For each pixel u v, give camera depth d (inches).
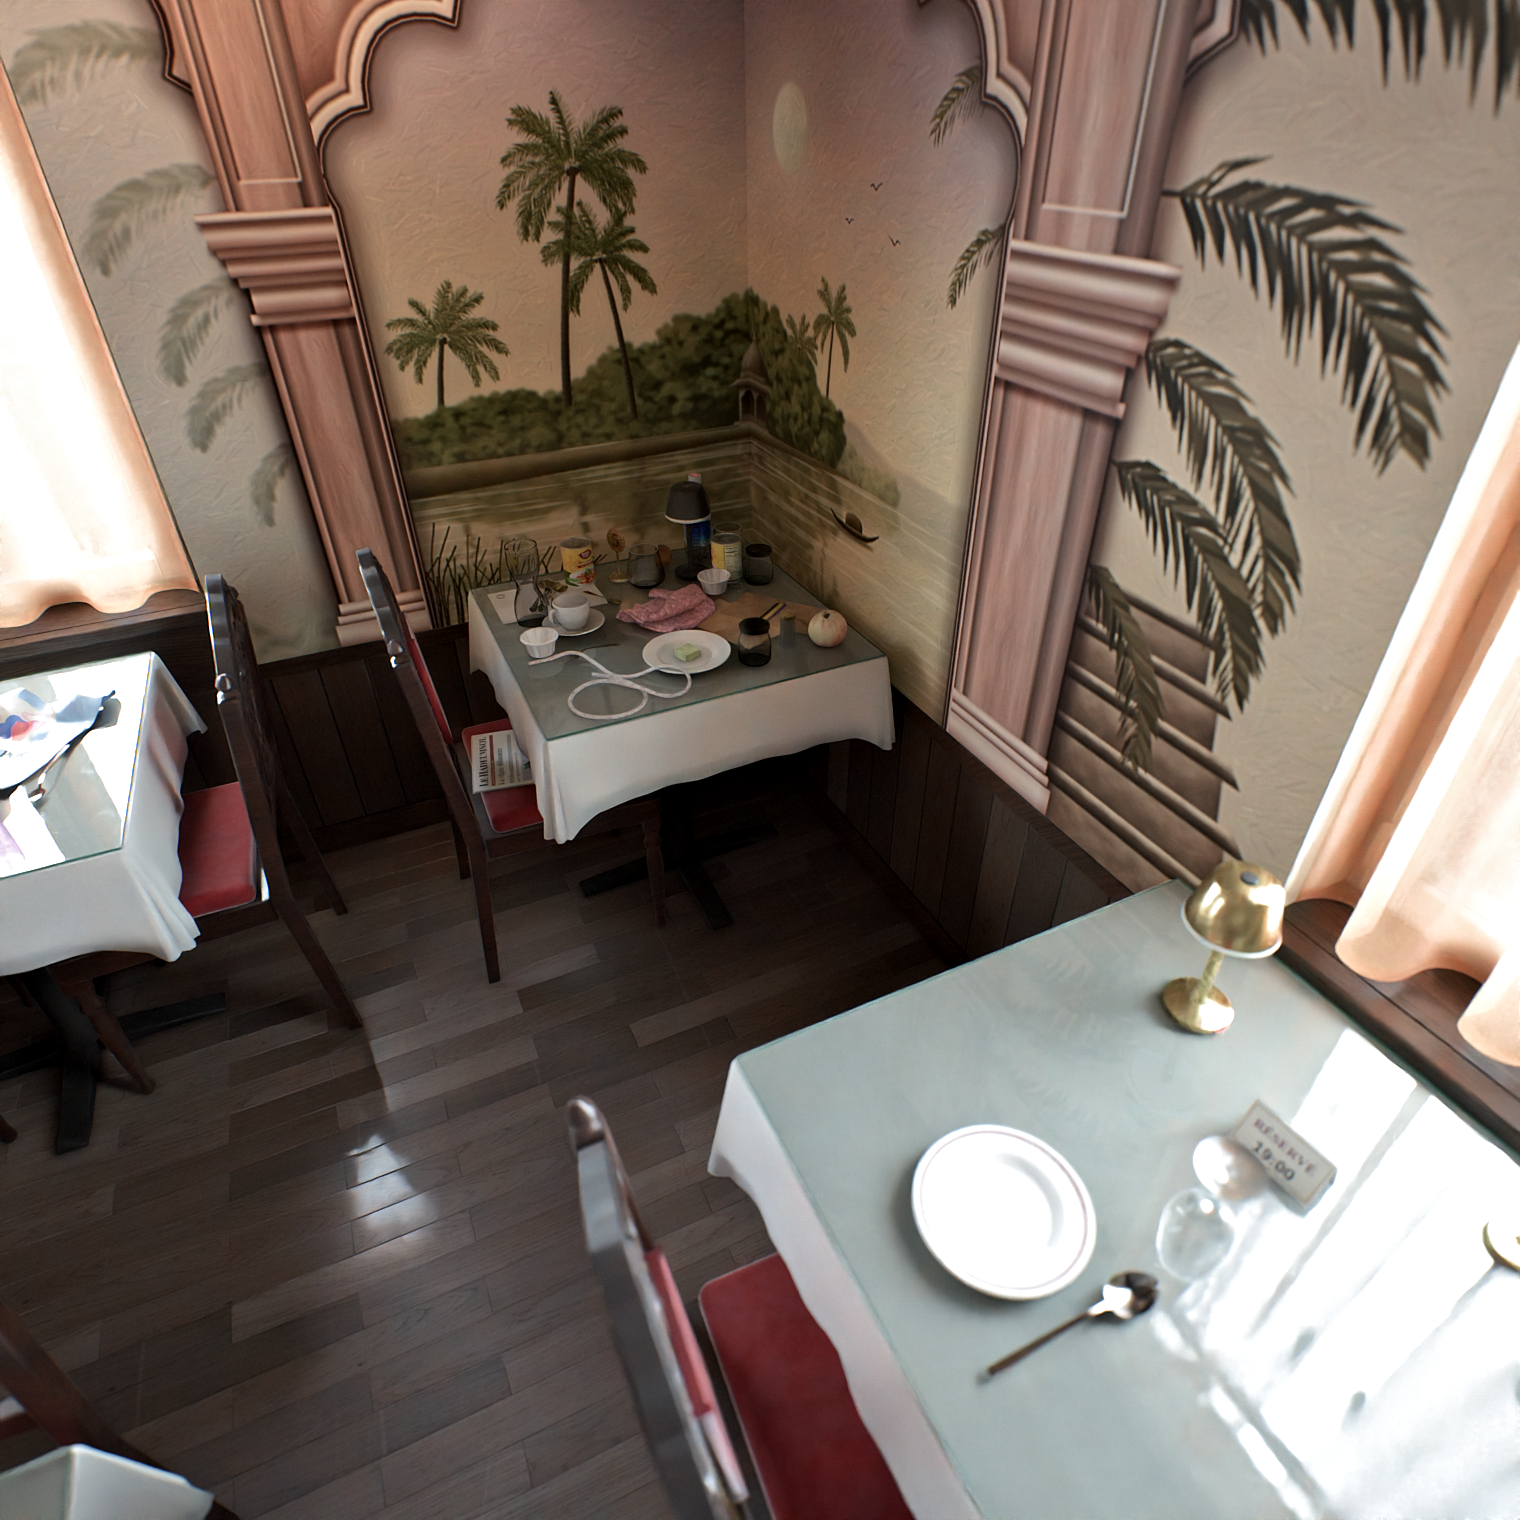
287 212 70.65
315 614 87.77
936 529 71.34
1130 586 54.75
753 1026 82.27
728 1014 83.38
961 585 70.28
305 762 95.15
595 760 69.64
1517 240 33.02
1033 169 52.98
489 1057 79.68
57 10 59.46
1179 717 53.93
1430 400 37.17
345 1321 62.04
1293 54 38.32
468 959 88.94
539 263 80.26
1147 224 47.09
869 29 62.79
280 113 67.32
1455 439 36.71
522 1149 72.55
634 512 96.56
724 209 84.52
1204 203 43.90
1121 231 48.65
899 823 89.66
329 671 91.23
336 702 93.23
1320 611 44.07
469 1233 67.05
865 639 80.13
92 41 60.97
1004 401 60.50
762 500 99.21
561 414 87.97
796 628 81.30
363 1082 77.62
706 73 78.01
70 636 78.04
